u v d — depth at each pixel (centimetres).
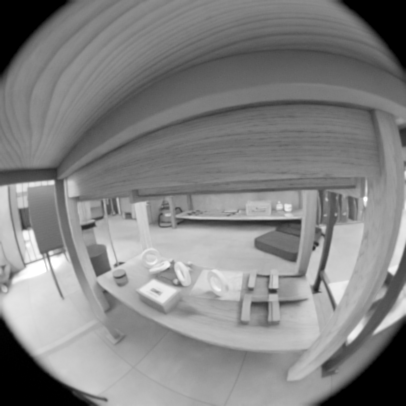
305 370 12.6
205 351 39.3
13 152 9.0
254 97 9.4
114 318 53.3
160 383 19.9
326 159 13.9
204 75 9.2
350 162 12.3
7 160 9.1
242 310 42.5
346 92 5.3
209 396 15.0
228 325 37.9
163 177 23.9
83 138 18.7
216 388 18.9
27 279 44.9
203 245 165.8
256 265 110.9
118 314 57.4
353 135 11.4
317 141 14.1
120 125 13.7
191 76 9.7
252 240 164.9
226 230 212.1
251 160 18.1
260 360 29.8
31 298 30.7
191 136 21.1
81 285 35.0
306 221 57.7
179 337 47.9
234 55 8.0
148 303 48.9
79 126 14.8
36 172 24.1
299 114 14.5
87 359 18.6
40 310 28.1
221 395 15.1
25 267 57.1
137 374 21.9
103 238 189.7
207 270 77.9
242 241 166.0
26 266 59.0
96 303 38.3
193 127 20.8
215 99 9.9
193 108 11.2
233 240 172.3
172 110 11.1
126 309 63.3
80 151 19.4
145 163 25.3
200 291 59.5
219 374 26.0
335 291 38.8
